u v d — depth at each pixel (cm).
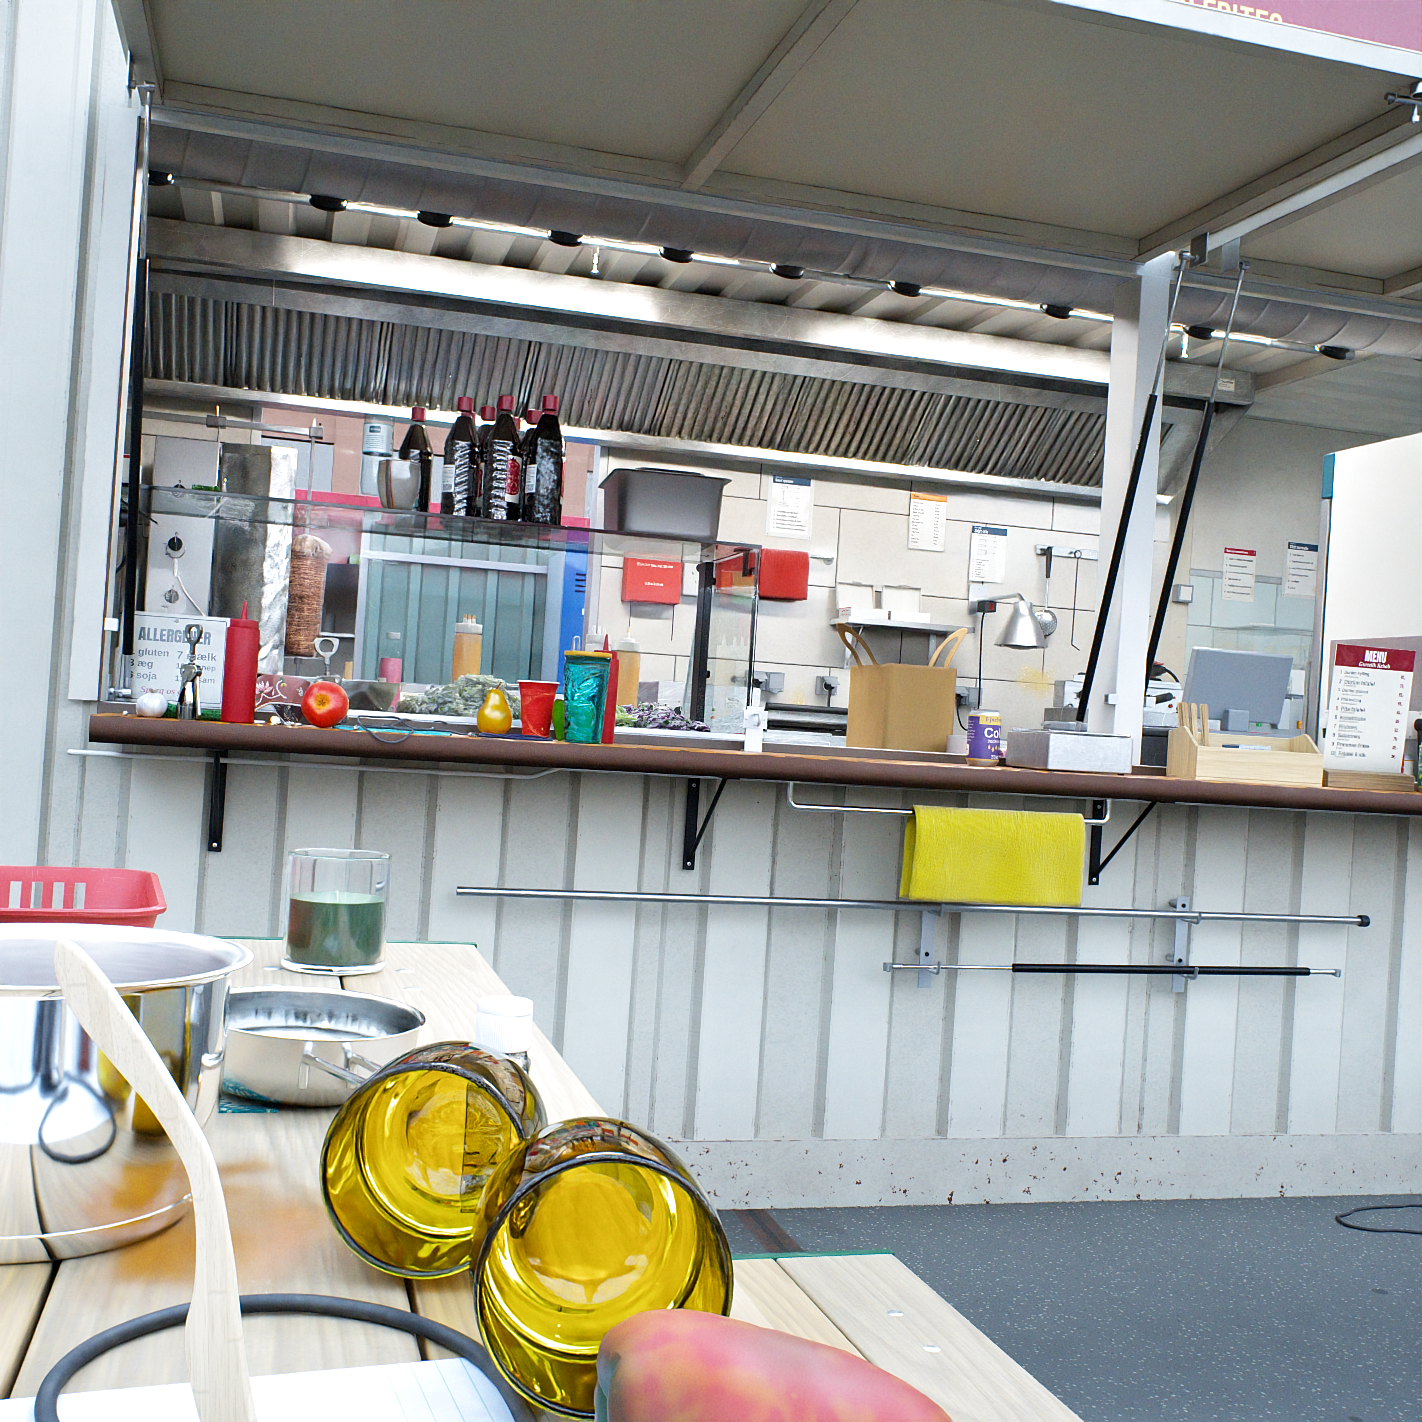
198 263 461.8
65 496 280.8
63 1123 55.4
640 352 521.2
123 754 281.8
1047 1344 254.3
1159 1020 342.9
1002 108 267.4
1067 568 607.8
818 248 352.2
